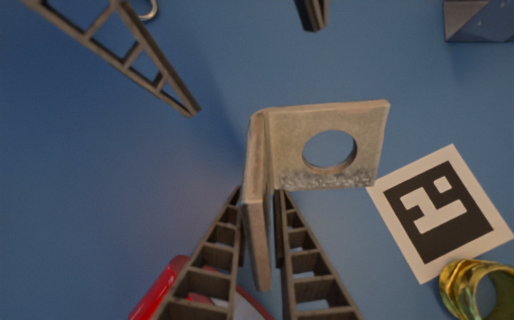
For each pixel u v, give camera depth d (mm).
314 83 279
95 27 68
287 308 80
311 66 283
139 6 288
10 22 280
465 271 228
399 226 256
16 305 235
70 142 260
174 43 282
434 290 247
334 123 122
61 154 258
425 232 255
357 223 255
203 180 258
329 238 252
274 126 124
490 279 250
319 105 122
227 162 262
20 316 233
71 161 257
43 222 247
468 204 261
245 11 292
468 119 277
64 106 266
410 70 285
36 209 249
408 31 293
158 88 80
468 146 272
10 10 282
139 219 250
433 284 248
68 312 235
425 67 286
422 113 277
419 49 290
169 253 245
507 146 273
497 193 265
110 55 73
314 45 287
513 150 273
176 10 289
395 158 268
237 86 276
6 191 251
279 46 286
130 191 254
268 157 131
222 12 290
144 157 260
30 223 246
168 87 274
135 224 249
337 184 142
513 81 286
